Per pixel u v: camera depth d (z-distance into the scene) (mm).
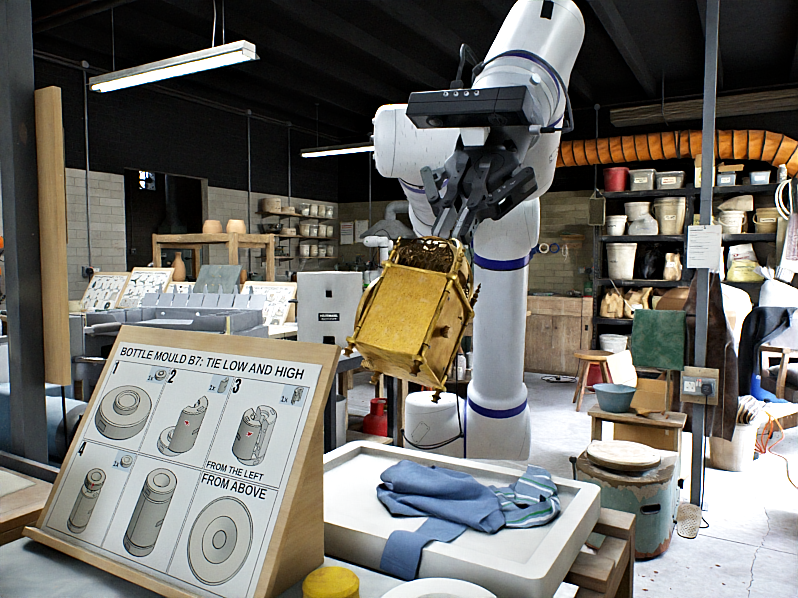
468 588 683
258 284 3929
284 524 710
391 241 7329
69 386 1689
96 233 5344
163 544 777
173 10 4465
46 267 1268
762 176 5477
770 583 2346
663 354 3093
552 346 6437
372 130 8090
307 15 4254
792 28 4793
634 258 6224
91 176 5285
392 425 3422
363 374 6487
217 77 5956
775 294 5204
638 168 6433
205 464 802
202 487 788
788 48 5252
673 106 5837
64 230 1252
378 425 3791
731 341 2967
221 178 6578
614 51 5337
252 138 6963
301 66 5775
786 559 2533
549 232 6956
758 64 5690
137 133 5664
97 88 4350
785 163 5474
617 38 4607
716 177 6067
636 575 2403
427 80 5837
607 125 6567
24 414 1258
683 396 3048
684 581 2359
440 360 540
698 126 6123
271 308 3781
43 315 1284
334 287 3004
